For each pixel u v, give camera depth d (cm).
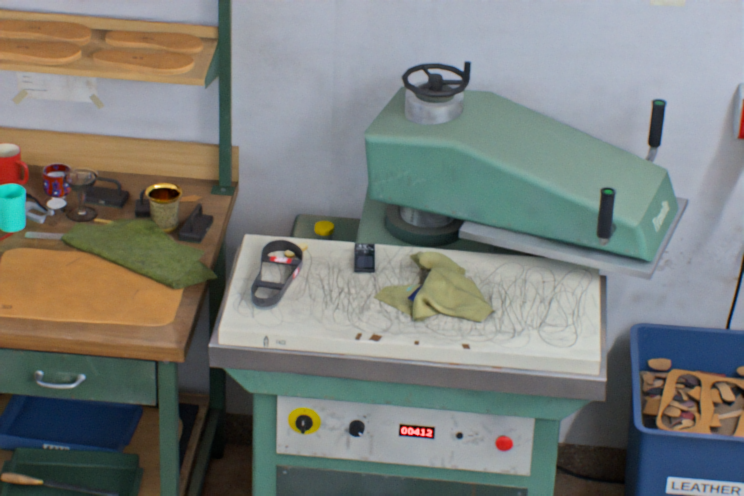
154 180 546.2
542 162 492.3
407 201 501.9
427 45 525.0
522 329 473.6
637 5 513.5
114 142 544.7
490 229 496.7
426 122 498.9
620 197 489.0
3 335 483.3
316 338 468.2
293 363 471.4
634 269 483.6
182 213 532.2
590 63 522.8
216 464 586.0
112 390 492.3
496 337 470.5
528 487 492.2
